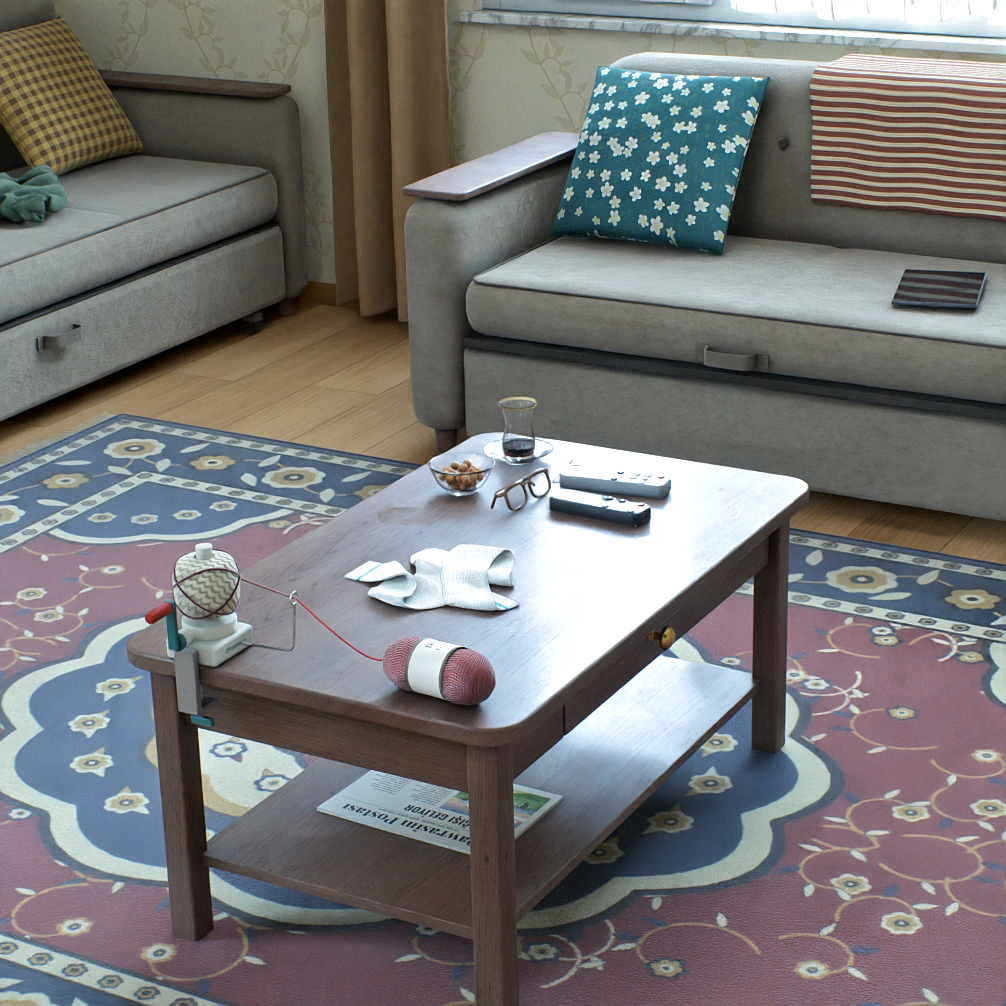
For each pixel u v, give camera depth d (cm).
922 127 493.1
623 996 304.9
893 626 416.1
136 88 619.3
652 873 335.0
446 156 592.3
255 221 593.2
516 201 510.7
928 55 525.5
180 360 585.1
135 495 491.0
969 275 473.2
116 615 430.0
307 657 300.7
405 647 287.4
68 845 347.4
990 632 412.4
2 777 369.1
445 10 572.8
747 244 509.2
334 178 605.2
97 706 393.1
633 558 330.2
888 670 398.5
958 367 440.1
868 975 308.1
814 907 324.9
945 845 340.4
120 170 597.9
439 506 352.2
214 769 369.8
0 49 584.2
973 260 494.4
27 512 482.9
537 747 297.2
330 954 316.4
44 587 443.8
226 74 623.6
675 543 335.3
